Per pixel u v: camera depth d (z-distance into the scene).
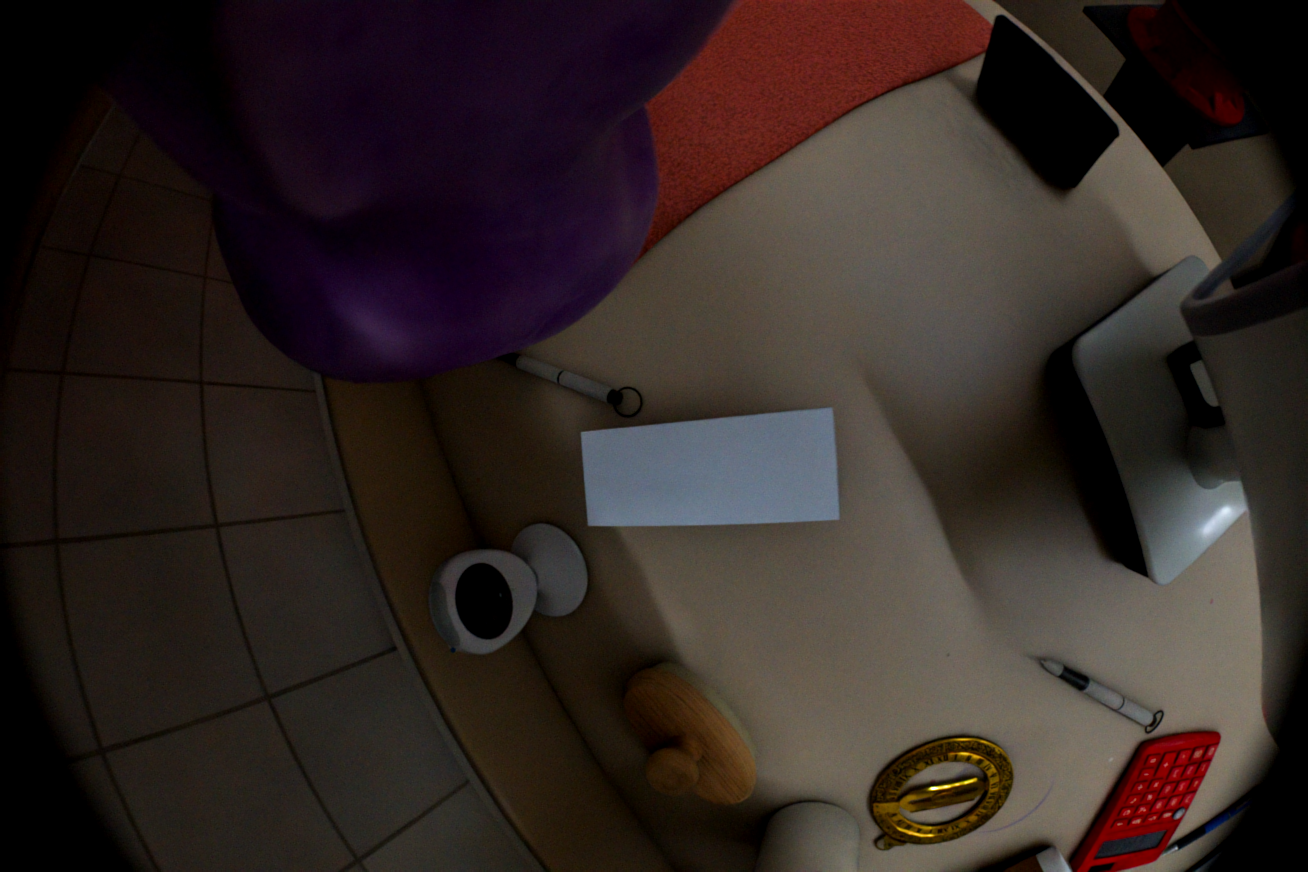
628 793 0.291
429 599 0.206
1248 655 0.105
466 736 0.227
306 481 0.234
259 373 0.229
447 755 0.216
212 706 0.116
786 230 0.249
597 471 0.212
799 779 0.242
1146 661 0.153
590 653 0.301
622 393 0.290
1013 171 0.191
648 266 0.284
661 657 0.280
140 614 0.103
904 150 0.218
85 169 0.094
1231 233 0.432
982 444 0.209
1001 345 0.203
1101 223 0.169
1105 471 0.163
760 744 0.254
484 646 0.214
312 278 0.053
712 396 0.268
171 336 0.167
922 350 0.221
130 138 0.131
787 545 0.251
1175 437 0.129
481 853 0.185
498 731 0.249
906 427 0.226
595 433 0.213
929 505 0.220
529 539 0.309
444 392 0.355
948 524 0.216
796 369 0.249
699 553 0.271
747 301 0.259
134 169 0.139
